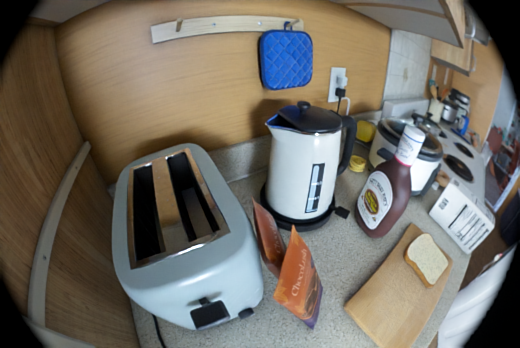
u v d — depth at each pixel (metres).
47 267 0.090
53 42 0.135
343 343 0.183
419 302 0.185
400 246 0.291
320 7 0.341
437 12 0.134
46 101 0.149
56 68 0.166
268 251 0.161
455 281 0.186
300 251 0.171
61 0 0.069
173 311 0.133
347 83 0.532
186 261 0.140
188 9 0.248
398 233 0.332
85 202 0.241
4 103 0.055
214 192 0.207
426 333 0.136
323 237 0.356
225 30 0.294
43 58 0.119
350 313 0.216
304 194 0.325
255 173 0.532
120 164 0.355
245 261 0.152
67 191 0.180
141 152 0.369
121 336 0.155
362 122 0.584
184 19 0.258
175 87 0.331
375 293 0.230
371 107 0.669
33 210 0.104
